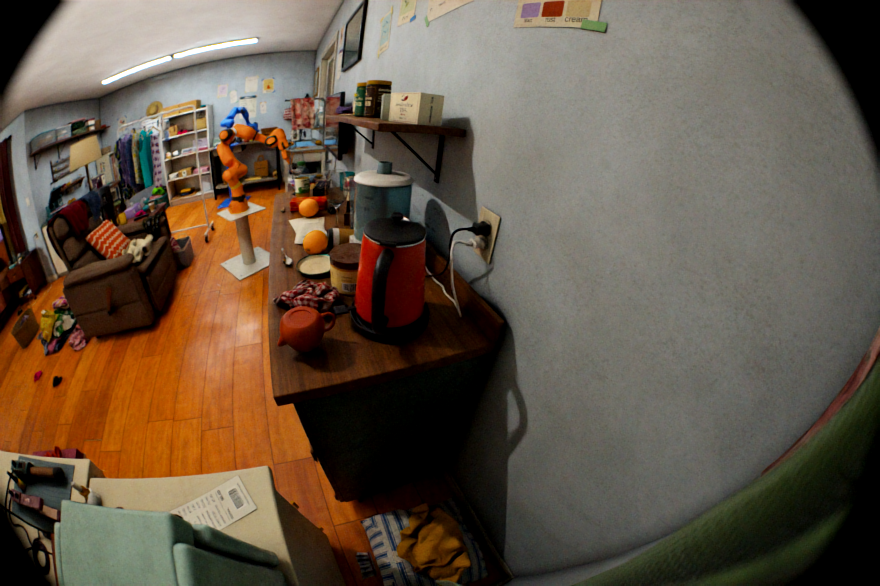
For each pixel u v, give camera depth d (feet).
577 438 1.580
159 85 8.157
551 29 1.092
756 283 0.605
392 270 1.745
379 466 2.687
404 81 2.882
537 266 1.737
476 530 3.067
